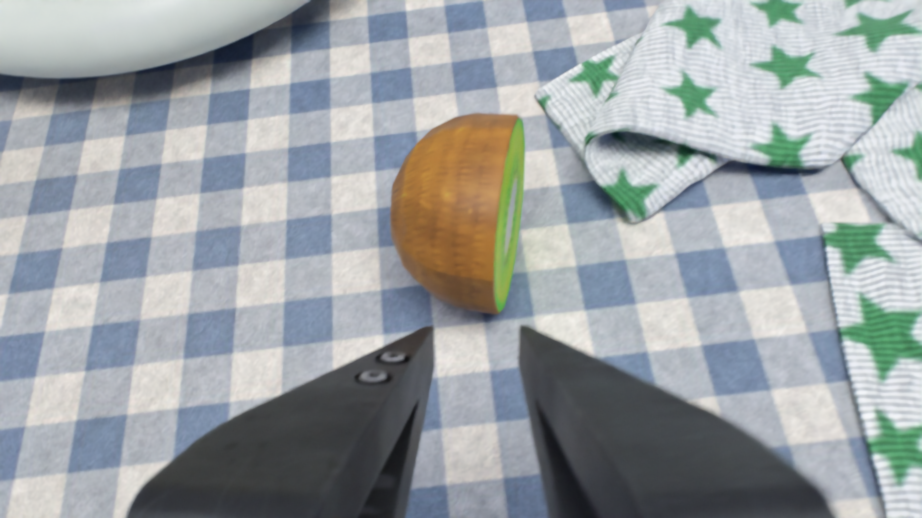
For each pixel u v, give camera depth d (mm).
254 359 216
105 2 237
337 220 238
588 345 209
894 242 214
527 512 188
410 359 120
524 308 217
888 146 229
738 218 226
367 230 235
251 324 222
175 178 253
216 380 214
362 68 271
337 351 215
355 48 277
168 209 246
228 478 75
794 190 229
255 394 210
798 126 226
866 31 241
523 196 237
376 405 98
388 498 113
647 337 209
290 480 75
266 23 256
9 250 243
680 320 211
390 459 119
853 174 228
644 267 220
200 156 257
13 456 207
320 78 270
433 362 145
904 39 232
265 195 246
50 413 213
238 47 282
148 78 278
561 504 112
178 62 281
